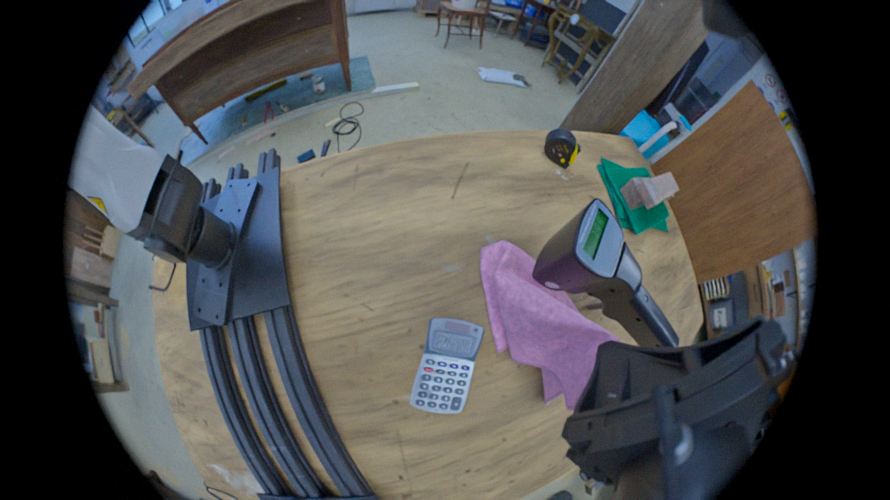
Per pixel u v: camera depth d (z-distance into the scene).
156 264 0.190
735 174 0.228
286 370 0.181
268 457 0.145
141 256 0.651
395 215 0.288
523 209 0.319
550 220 0.320
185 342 0.172
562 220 0.324
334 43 0.828
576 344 0.161
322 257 0.257
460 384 0.217
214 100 0.715
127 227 0.050
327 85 1.230
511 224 0.307
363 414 0.202
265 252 0.212
